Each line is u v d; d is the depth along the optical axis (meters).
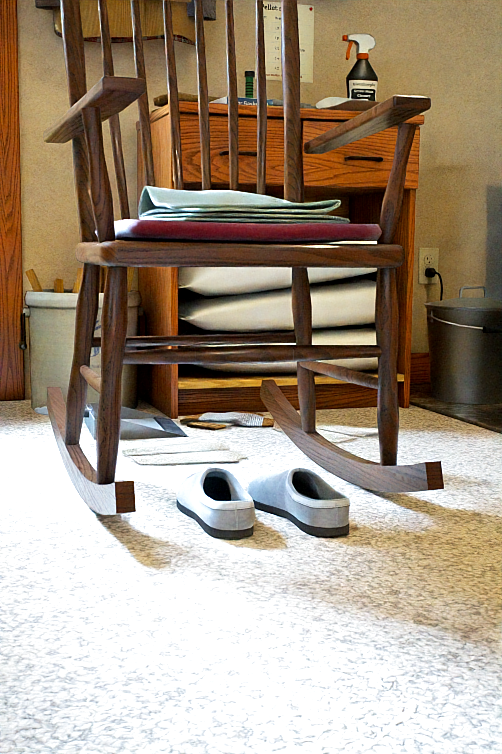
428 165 3.098
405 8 3.008
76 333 1.852
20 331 2.756
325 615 1.169
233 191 1.794
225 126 2.432
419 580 1.296
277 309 2.571
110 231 1.510
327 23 2.938
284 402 2.196
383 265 1.591
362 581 1.290
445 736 0.880
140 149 2.746
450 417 2.568
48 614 1.164
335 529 1.479
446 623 1.147
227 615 1.166
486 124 3.143
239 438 2.256
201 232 1.495
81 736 0.874
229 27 1.978
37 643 1.079
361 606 1.200
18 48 2.676
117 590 1.248
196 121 2.408
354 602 1.213
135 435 2.237
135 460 1.992
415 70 3.044
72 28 1.865
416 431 2.364
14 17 2.648
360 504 1.681
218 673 1.007
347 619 1.157
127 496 1.400
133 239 1.682
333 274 2.595
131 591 1.245
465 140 3.127
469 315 2.682
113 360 1.508
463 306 2.683
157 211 1.679
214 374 2.662
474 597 1.235
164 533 1.499
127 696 0.953
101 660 1.036
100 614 1.166
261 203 1.782
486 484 1.833
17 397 2.776
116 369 1.513
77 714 0.915
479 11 3.086
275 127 2.472
